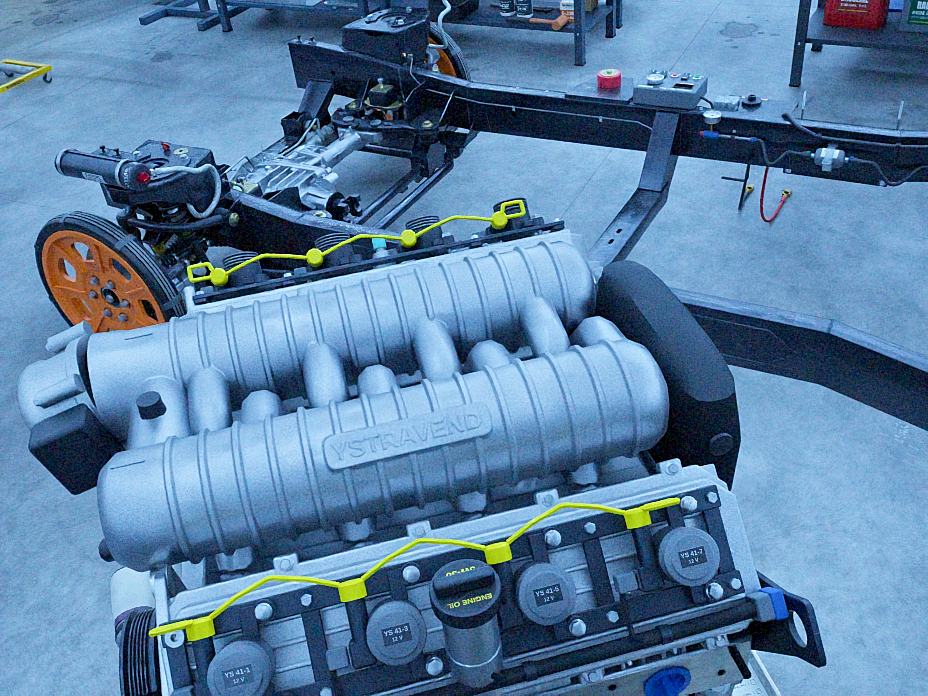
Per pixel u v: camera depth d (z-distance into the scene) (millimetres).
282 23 5916
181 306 2713
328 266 1083
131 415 857
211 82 5153
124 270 2805
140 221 2776
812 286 3039
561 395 781
